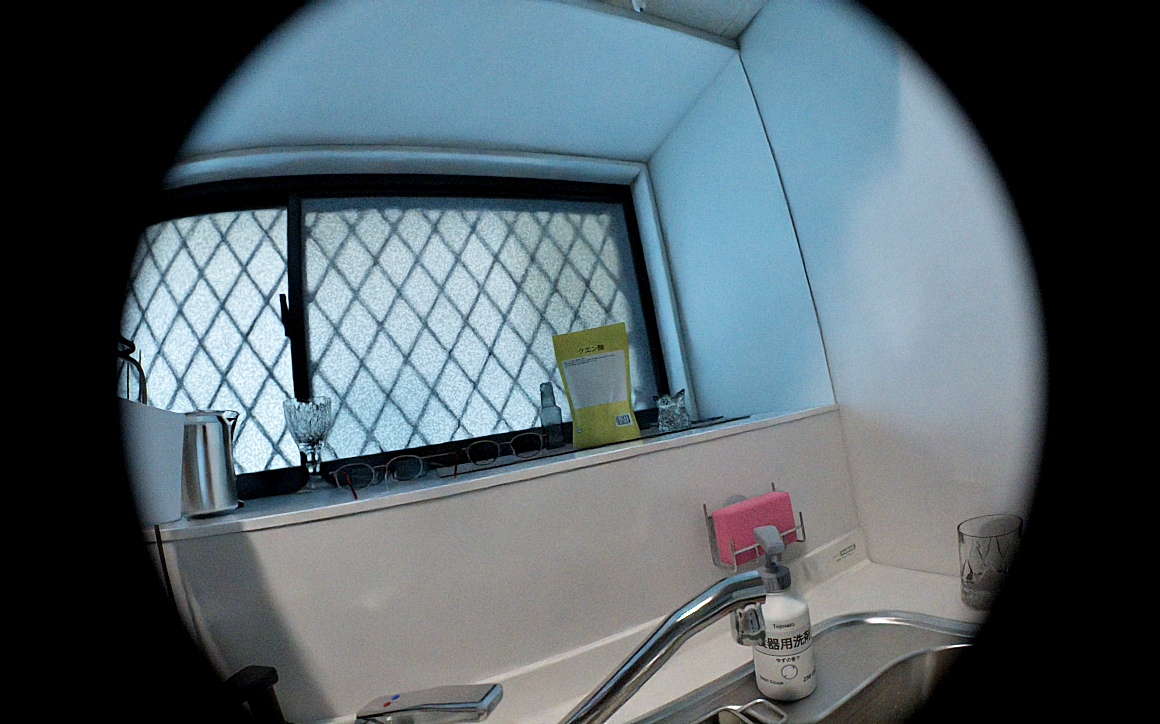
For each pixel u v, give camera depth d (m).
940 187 0.451
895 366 0.547
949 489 0.487
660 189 1.017
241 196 0.801
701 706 0.384
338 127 0.732
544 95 0.769
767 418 0.595
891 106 0.485
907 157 0.483
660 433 0.671
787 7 0.592
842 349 0.624
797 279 0.683
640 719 0.370
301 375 0.781
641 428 1.026
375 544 0.380
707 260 0.891
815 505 0.590
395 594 0.379
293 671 0.333
